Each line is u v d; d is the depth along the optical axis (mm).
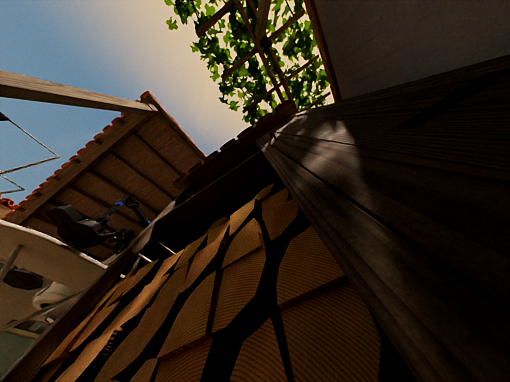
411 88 324
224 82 1663
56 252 855
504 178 114
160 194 2906
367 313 143
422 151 178
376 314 95
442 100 231
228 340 215
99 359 304
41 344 397
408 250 109
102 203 2752
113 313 424
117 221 3064
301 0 1415
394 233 123
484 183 118
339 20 541
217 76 1694
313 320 160
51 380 351
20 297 2706
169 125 2228
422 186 144
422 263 99
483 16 282
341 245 140
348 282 170
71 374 298
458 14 306
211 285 261
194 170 1361
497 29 277
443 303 82
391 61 463
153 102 2104
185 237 976
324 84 1793
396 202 147
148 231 833
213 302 238
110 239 1164
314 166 302
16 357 1106
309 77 1792
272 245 356
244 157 1392
